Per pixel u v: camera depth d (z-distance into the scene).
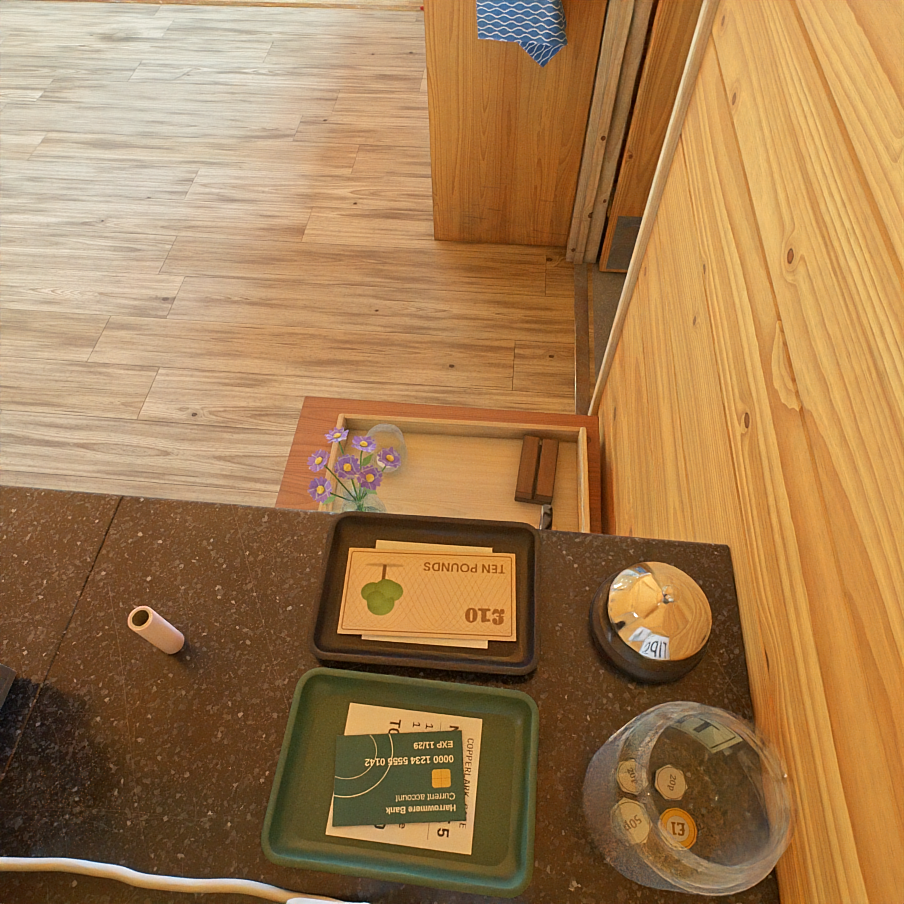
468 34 1.560
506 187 1.899
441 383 1.767
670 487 0.693
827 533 0.366
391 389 1.760
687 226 0.703
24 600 0.498
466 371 1.788
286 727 0.430
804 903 0.362
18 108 2.561
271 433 1.689
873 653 0.315
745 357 0.508
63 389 1.784
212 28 2.883
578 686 0.455
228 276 2.015
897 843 0.287
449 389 1.755
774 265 0.466
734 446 0.517
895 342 0.316
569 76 1.618
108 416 1.730
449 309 1.918
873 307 0.337
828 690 0.352
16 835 0.413
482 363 1.803
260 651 0.473
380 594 0.489
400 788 0.418
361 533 0.520
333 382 1.777
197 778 0.429
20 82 2.667
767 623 0.434
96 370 1.818
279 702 0.454
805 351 0.409
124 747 0.440
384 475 1.079
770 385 0.458
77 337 1.888
